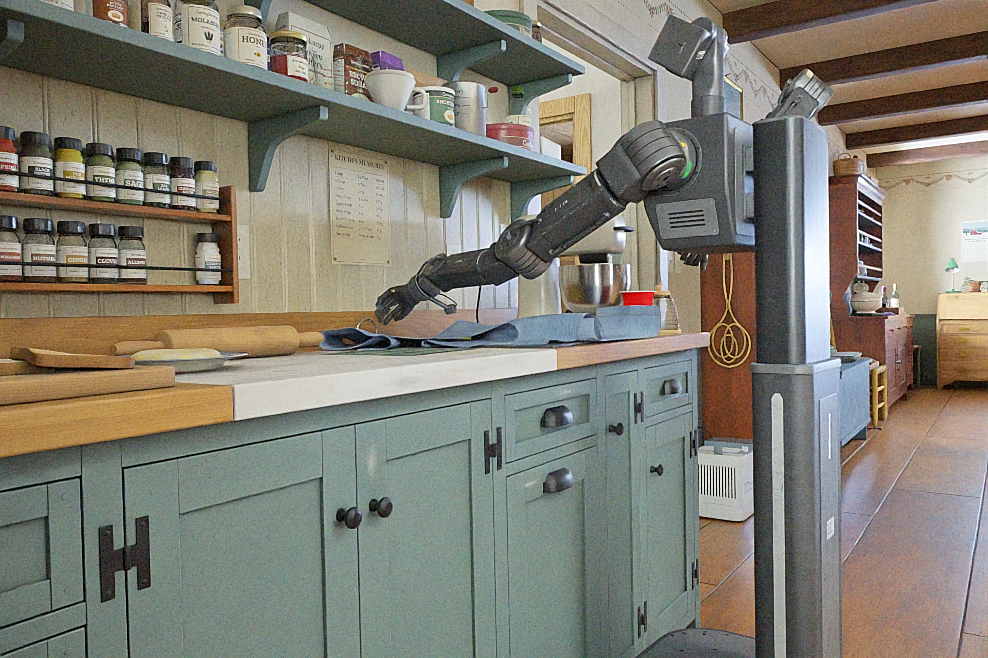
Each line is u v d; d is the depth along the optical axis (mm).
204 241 1478
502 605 1339
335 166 1821
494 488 1320
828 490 1356
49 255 1231
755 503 1344
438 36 1987
